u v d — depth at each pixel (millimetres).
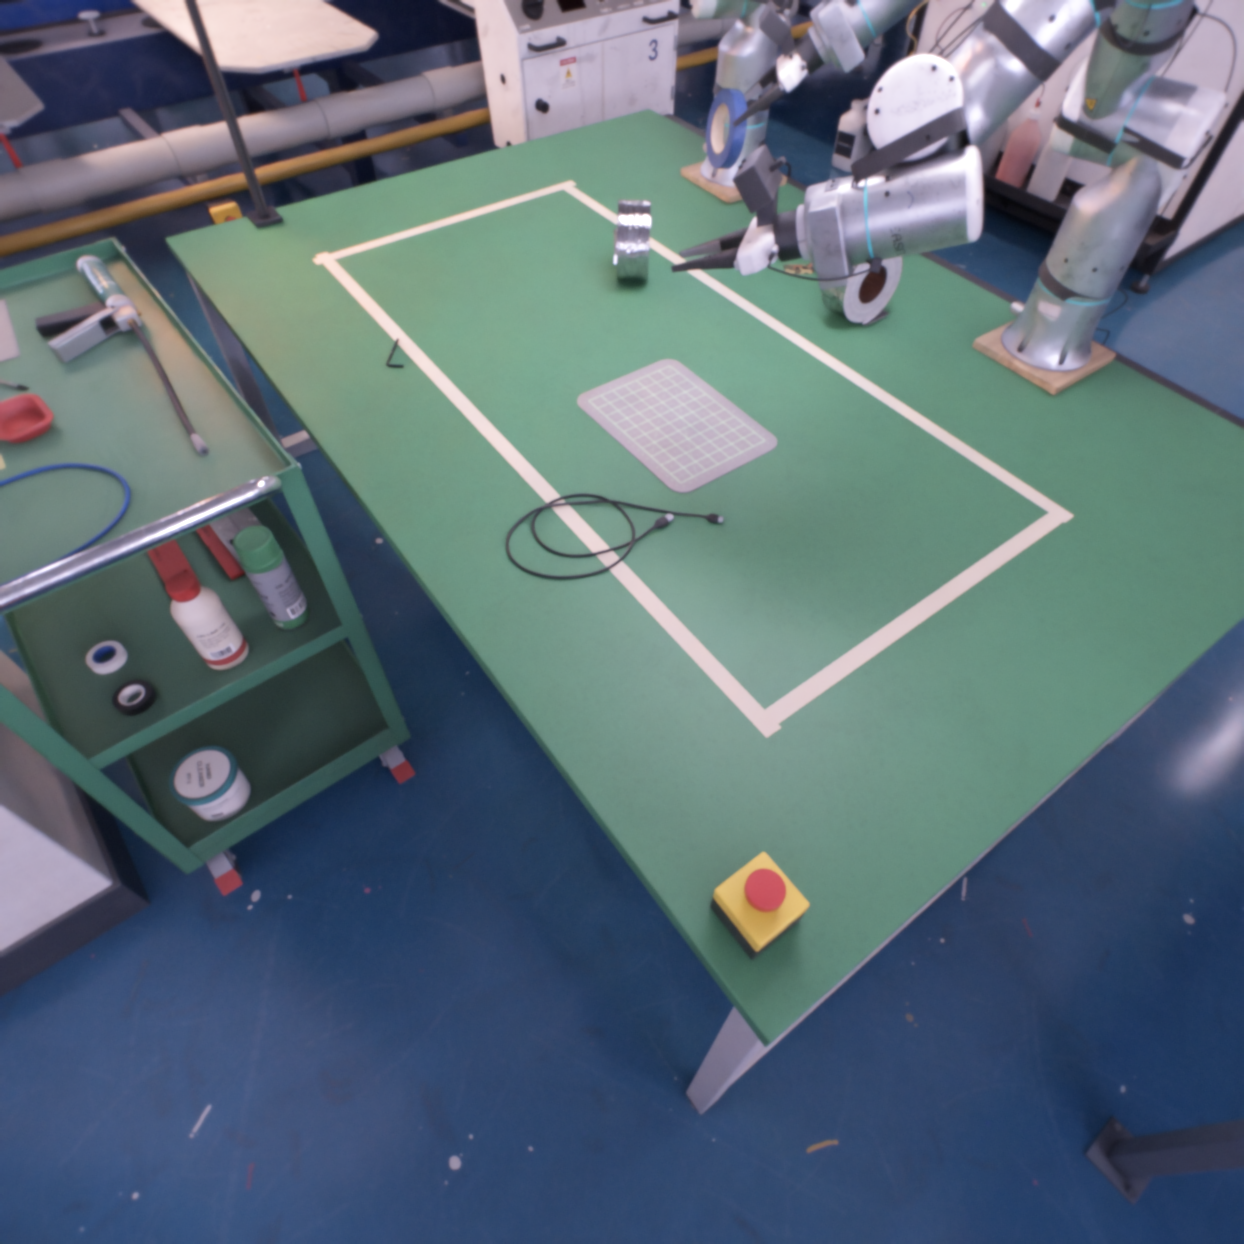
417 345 1443
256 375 2660
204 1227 1266
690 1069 1418
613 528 1165
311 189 3510
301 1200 1290
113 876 1491
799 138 3962
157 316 1342
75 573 885
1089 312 1332
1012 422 1339
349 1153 1331
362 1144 1339
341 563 2147
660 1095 1392
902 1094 1400
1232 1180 1332
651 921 1577
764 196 928
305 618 1363
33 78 2354
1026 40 870
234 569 1421
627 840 870
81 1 2679
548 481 1225
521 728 1842
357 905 1584
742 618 1065
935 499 1218
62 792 1512
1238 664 1999
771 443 1288
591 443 1283
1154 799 1763
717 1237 1272
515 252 1658
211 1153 1327
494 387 1370
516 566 1115
